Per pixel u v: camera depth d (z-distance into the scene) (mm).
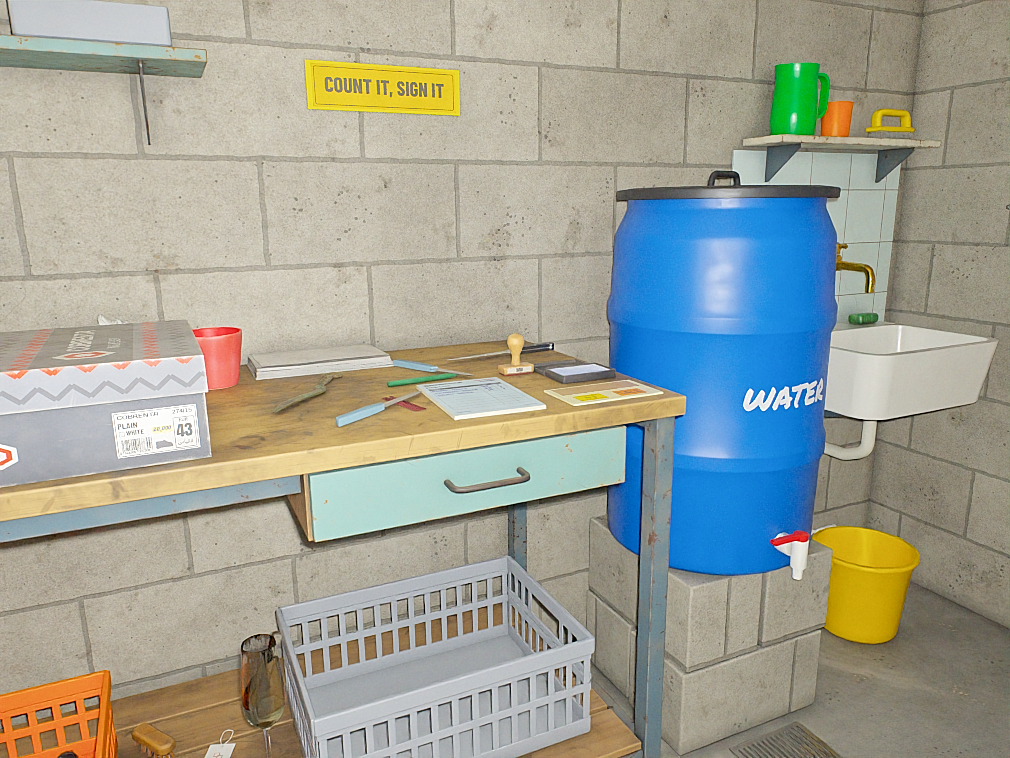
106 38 1149
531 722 1312
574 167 1720
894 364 1712
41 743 1366
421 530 1744
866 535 2144
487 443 1064
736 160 1904
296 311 1517
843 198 2091
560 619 1431
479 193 1633
